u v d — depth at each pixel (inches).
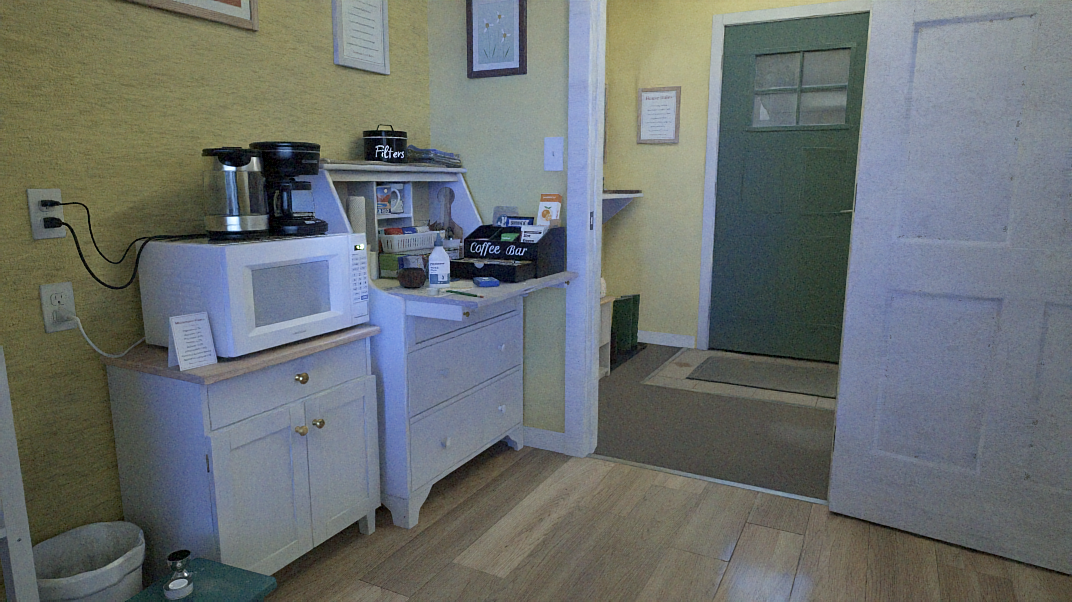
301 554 71.96
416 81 106.50
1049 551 75.40
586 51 95.72
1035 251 72.18
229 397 63.02
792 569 76.24
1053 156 70.15
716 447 111.09
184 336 61.23
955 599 70.82
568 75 98.24
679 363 162.30
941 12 73.91
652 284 179.64
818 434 116.98
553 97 99.87
